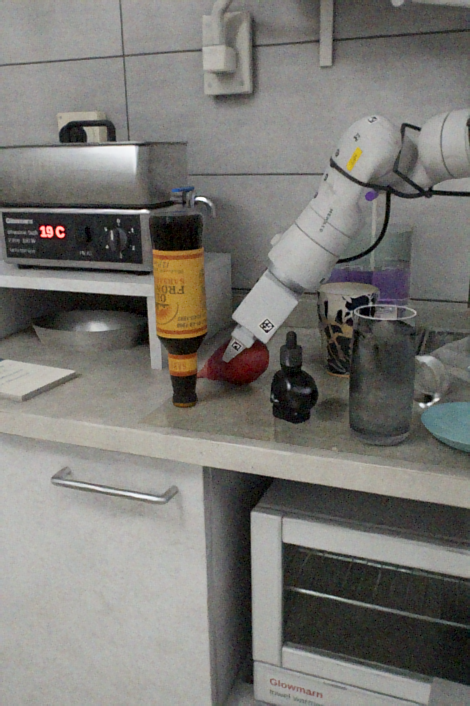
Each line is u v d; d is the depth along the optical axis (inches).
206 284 42.18
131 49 44.82
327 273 31.58
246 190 44.79
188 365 30.86
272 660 33.74
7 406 32.45
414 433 28.36
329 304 33.87
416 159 29.66
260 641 33.67
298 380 28.92
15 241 40.11
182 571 32.12
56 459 32.95
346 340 34.29
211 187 45.62
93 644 35.86
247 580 37.55
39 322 43.74
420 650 34.80
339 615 37.51
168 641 33.80
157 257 29.20
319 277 31.35
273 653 33.59
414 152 29.58
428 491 25.26
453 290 41.83
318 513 31.38
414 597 38.87
